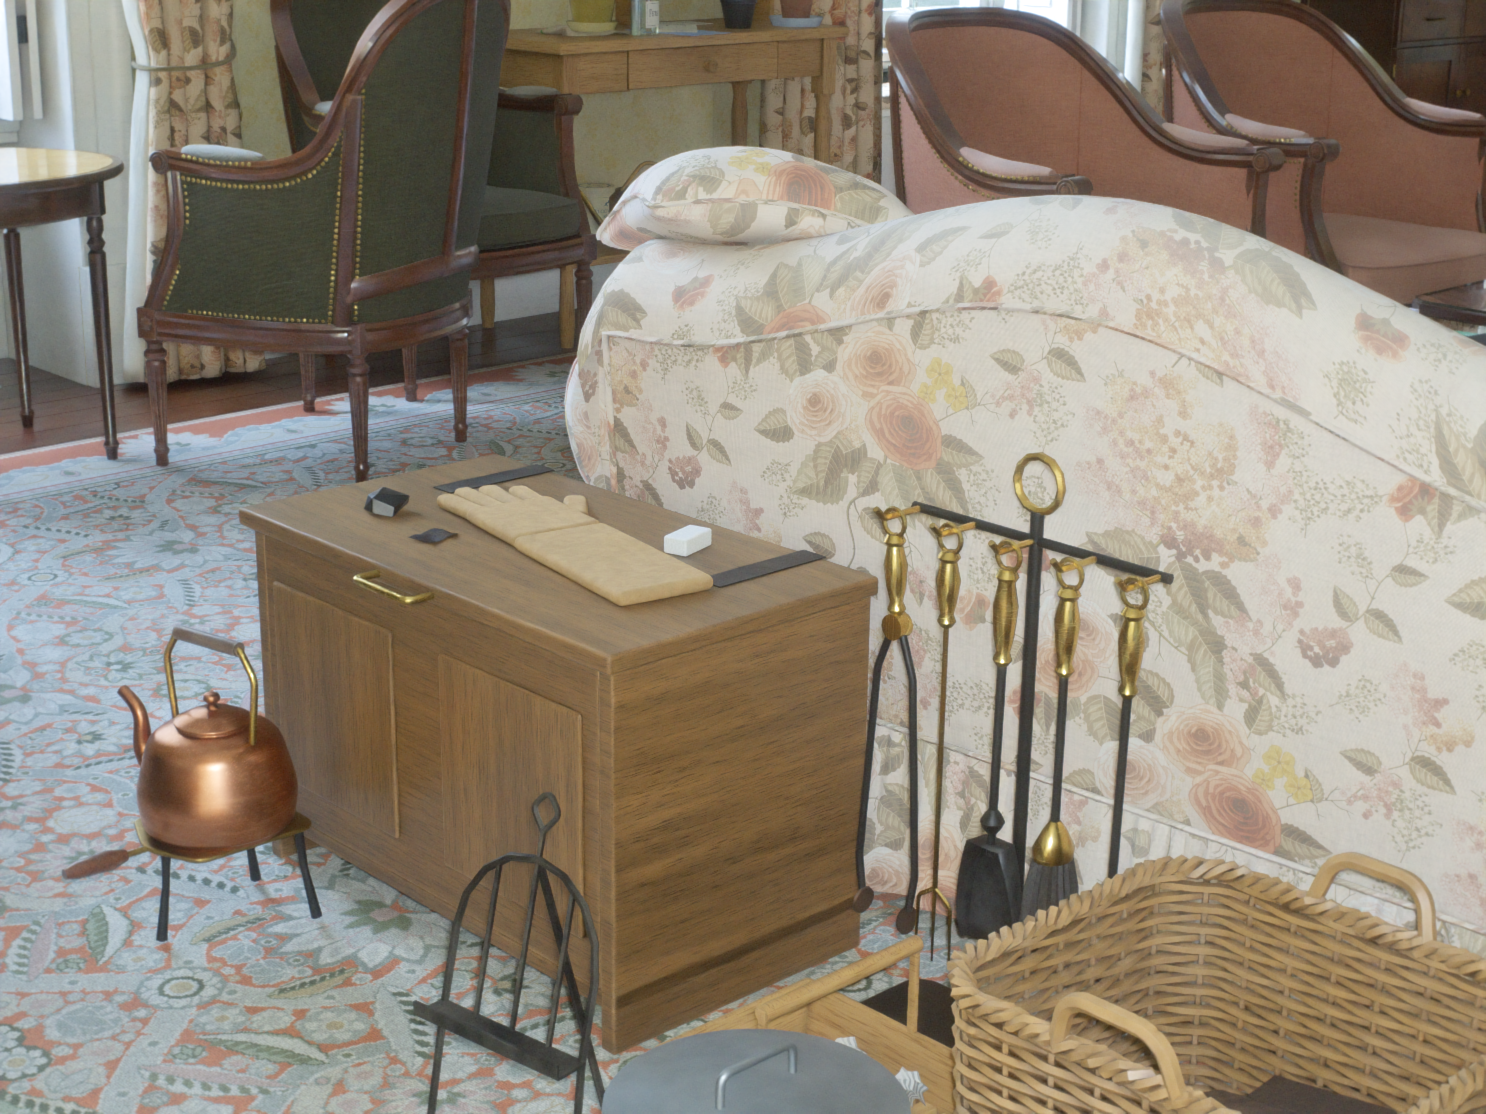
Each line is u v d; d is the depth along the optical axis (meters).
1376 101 5.190
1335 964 2.021
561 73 5.423
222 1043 2.334
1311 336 2.121
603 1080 2.277
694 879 2.345
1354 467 2.108
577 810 2.273
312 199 4.188
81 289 5.116
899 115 4.287
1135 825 2.394
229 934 2.570
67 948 2.529
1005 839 2.513
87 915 2.608
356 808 2.593
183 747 2.473
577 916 2.310
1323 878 2.022
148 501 4.260
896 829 2.638
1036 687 2.456
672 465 2.774
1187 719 2.322
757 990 2.457
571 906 1.950
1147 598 2.057
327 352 4.295
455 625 2.379
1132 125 4.603
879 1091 1.802
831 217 2.681
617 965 2.294
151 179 5.011
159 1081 2.259
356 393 4.330
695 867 2.342
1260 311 2.152
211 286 4.309
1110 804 2.413
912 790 2.331
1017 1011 1.820
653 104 6.186
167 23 4.956
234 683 3.341
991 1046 1.854
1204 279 2.193
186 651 3.471
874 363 2.498
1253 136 4.688
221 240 4.258
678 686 2.264
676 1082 1.797
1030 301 2.325
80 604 3.678
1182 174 4.542
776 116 6.321
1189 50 4.847
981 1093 1.871
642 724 2.241
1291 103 5.227
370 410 4.971
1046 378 2.337
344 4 5.338
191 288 4.331
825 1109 1.760
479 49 4.310
